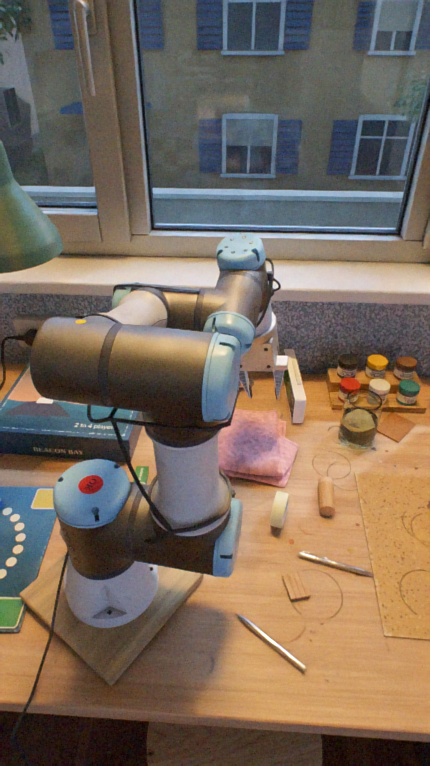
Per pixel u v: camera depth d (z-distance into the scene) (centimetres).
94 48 84.2
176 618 67.5
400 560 74.2
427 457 91.6
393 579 71.7
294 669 62.2
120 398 40.7
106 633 63.9
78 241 105.3
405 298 96.0
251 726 58.9
